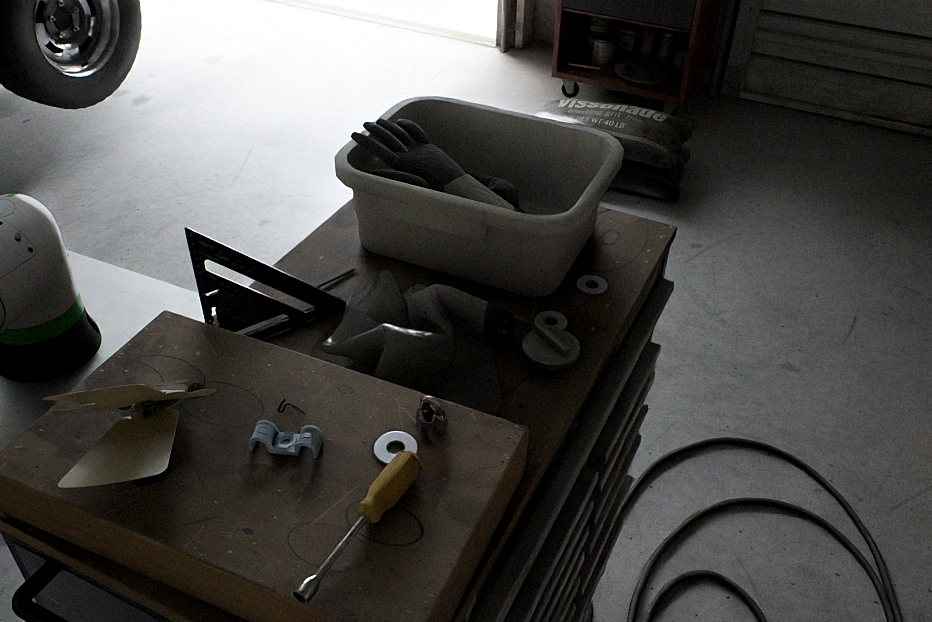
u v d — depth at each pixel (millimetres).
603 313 1125
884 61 3753
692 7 3528
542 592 1044
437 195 1085
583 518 1192
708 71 4143
